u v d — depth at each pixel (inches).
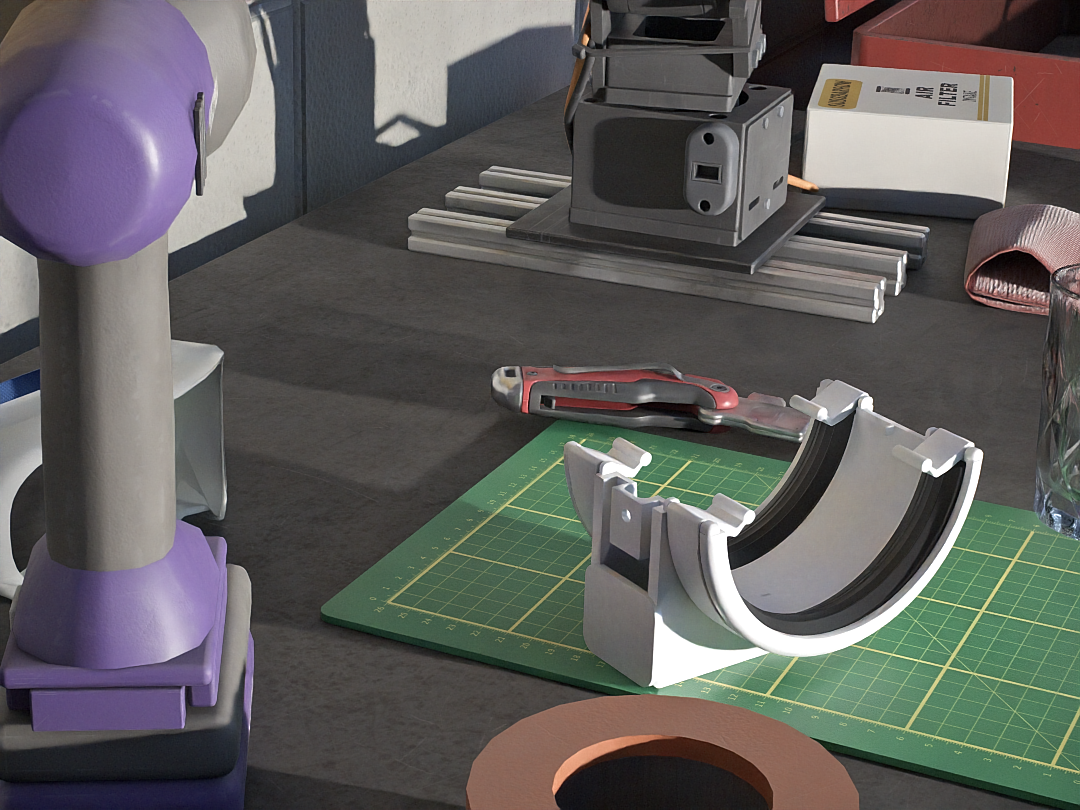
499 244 48.06
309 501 36.47
